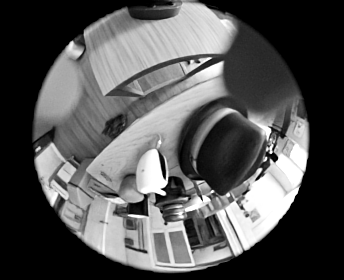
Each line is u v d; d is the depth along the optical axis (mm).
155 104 805
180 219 128
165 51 122
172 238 731
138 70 137
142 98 752
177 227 934
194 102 142
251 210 1183
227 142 107
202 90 133
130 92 280
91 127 752
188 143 181
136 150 170
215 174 117
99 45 63
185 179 254
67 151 770
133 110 791
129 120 831
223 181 101
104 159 167
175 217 127
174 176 233
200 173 174
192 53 130
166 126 156
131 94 324
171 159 197
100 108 688
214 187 125
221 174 106
